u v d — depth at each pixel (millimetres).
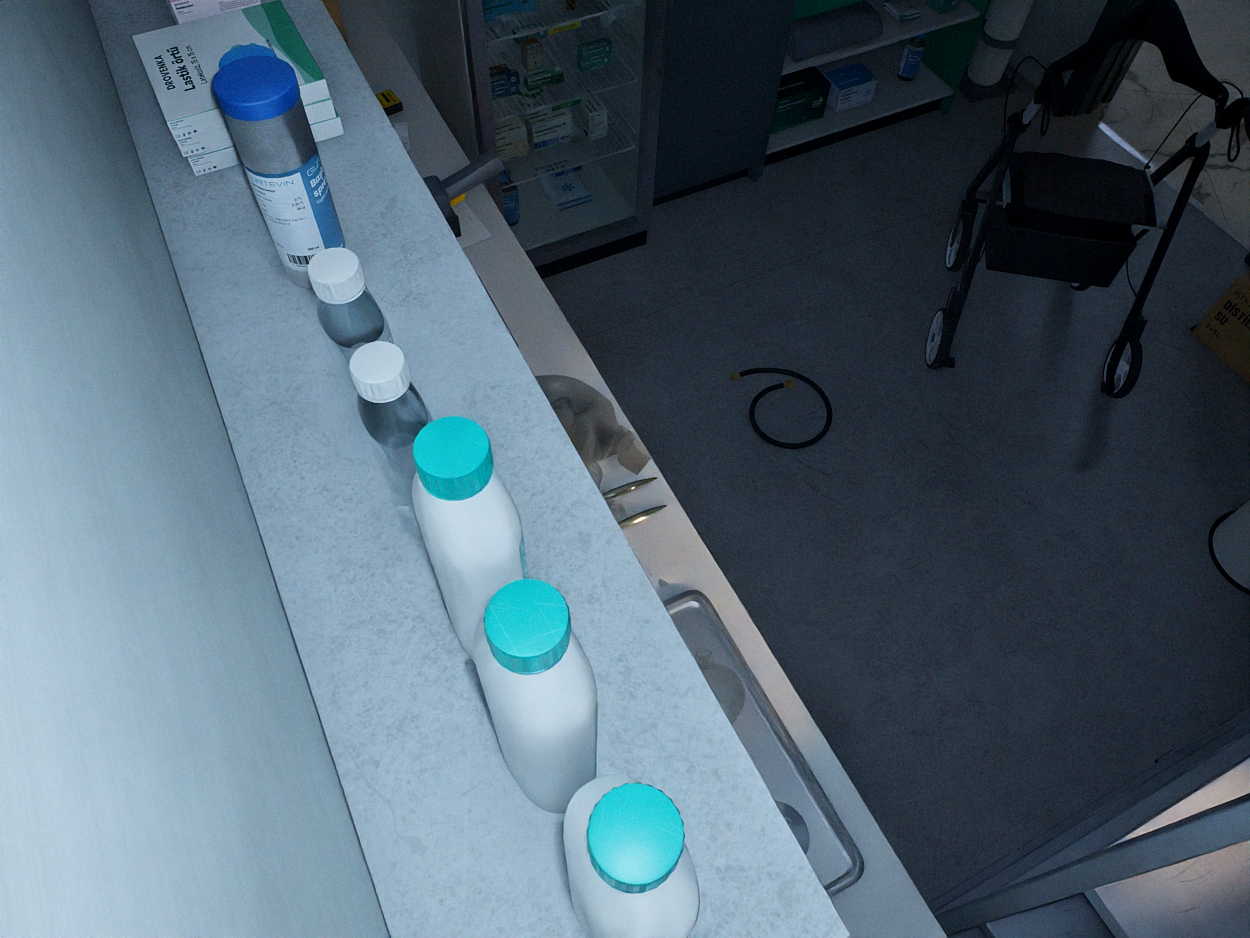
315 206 816
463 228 2022
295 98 738
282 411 809
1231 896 1033
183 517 480
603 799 395
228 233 929
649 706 671
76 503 314
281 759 479
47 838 201
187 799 305
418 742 652
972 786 2261
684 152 3153
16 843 188
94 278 500
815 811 1357
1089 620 2515
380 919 582
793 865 613
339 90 1062
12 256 359
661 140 3060
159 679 327
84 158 633
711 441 2814
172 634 368
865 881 1308
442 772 641
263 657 546
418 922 589
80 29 945
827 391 2932
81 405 371
